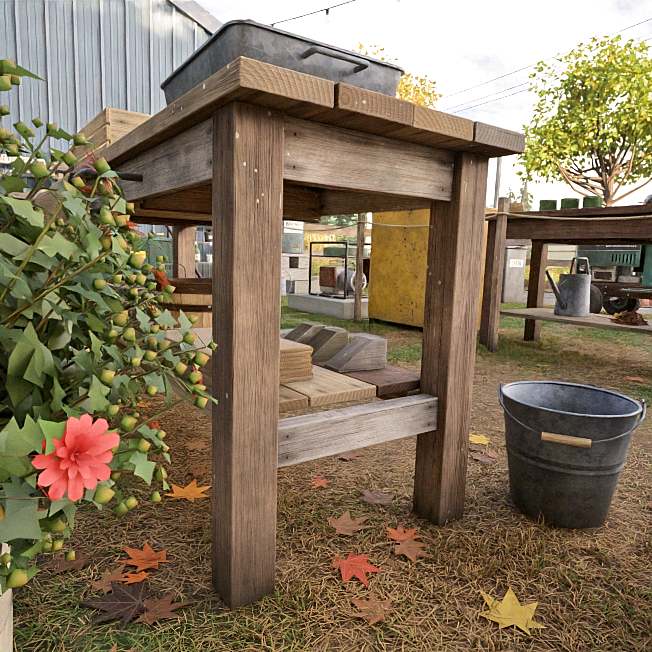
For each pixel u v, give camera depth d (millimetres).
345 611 801
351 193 1319
